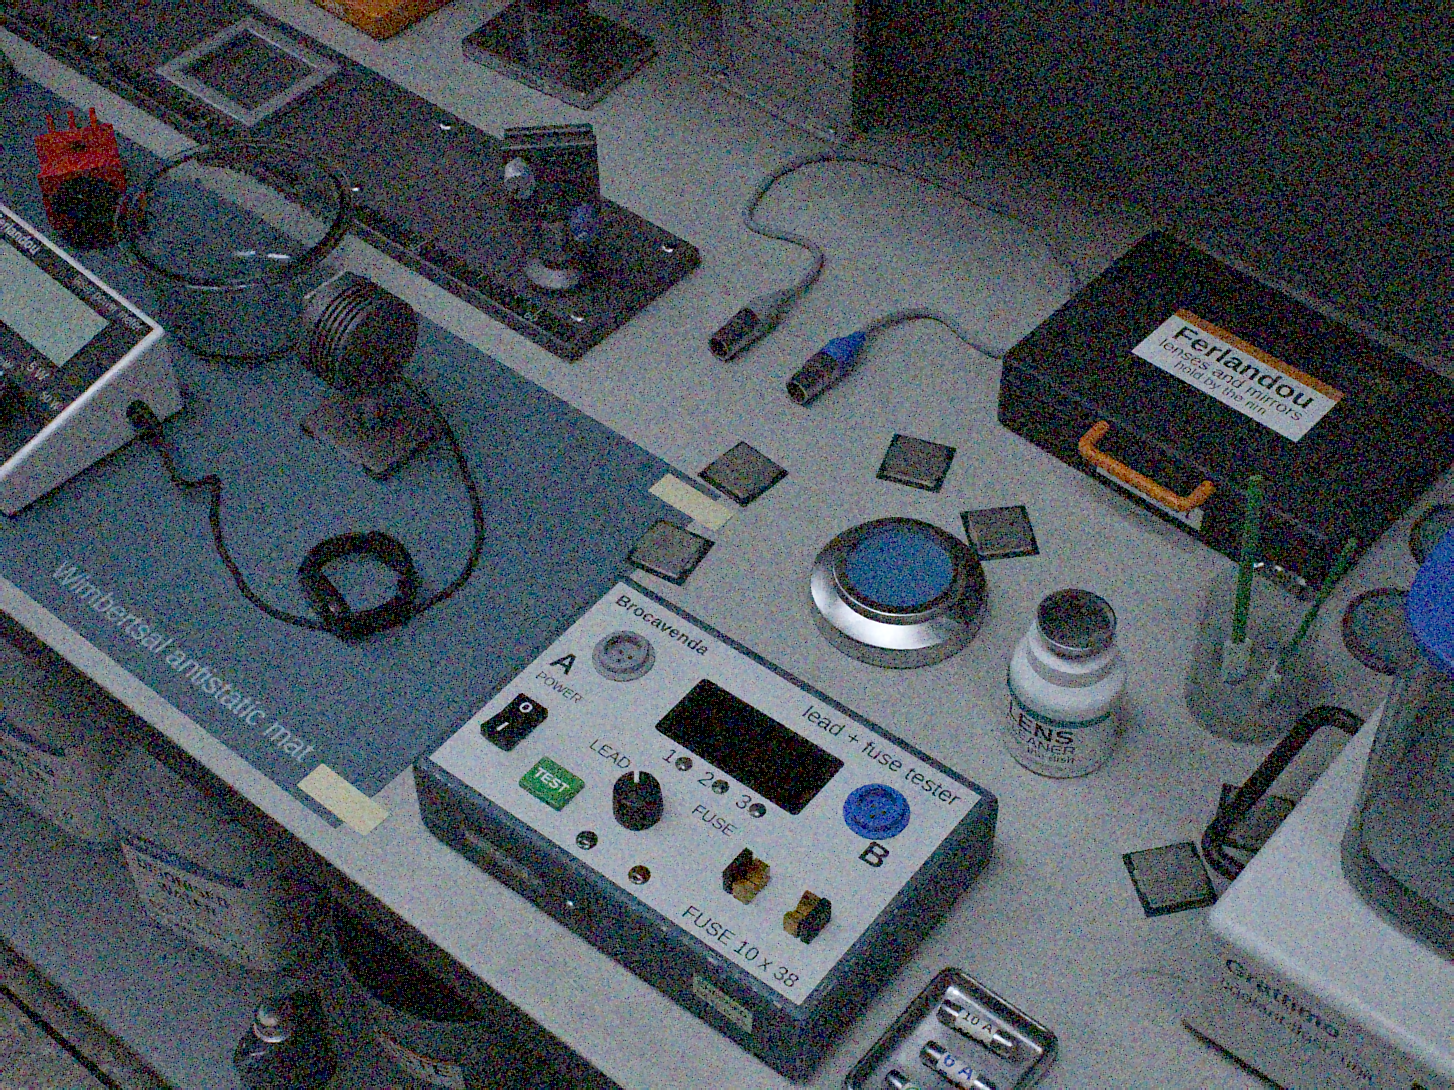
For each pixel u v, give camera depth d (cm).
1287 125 136.0
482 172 149.1
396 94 154.8
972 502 130.8
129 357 130.6
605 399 136.7
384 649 123.7
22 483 129.2
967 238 146.4
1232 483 124.4
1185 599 125.8
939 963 110.3
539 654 115.9
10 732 198.2
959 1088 105.5
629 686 114.5
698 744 111.9
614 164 151.7
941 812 109.1
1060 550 128.3
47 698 191.5
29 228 137.3
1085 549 128.3
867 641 121.7
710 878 106.7
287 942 194.0
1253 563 116.5
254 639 124.3
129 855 192.9
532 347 139.8
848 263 144.9
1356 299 140.3
